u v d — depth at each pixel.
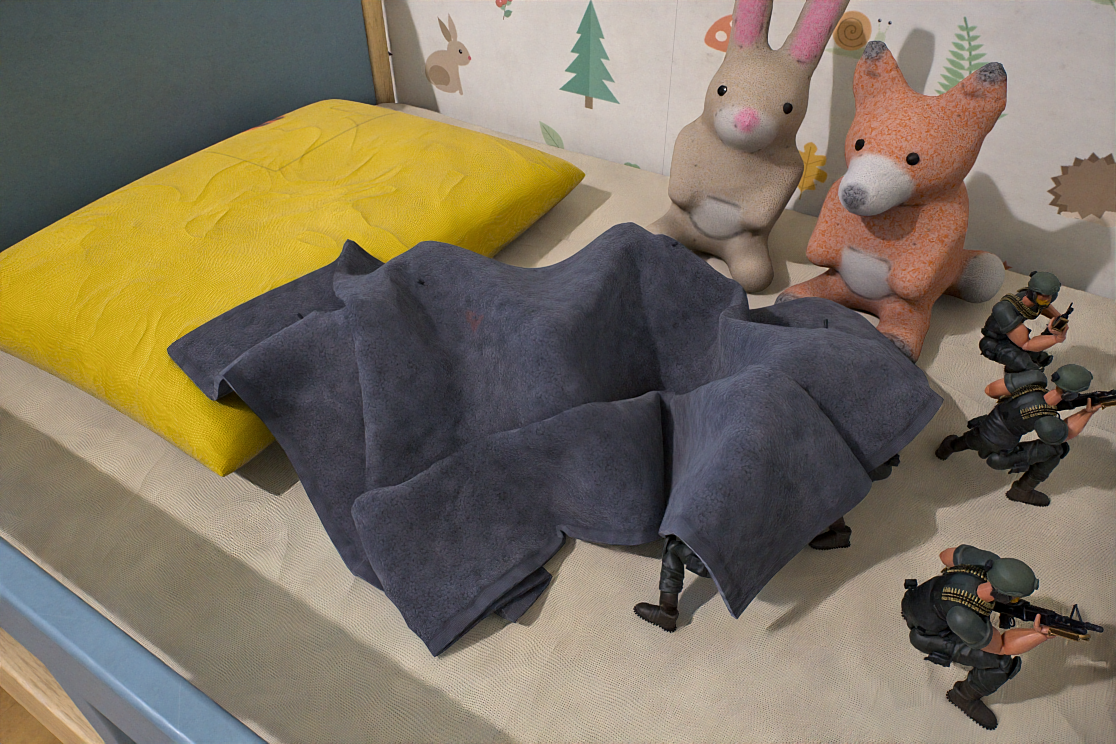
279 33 0.938
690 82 0.901
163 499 0.558
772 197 0.714
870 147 0.609
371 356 0.506
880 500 0.559
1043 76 0.716
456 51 1.055
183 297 0.605
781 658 0.468
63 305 0.611
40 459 0.588
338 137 0.811
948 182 0.602
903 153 0.595
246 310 0.590
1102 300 0.739
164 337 0.578
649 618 0.482
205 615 0.488
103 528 0.538
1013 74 0.727
